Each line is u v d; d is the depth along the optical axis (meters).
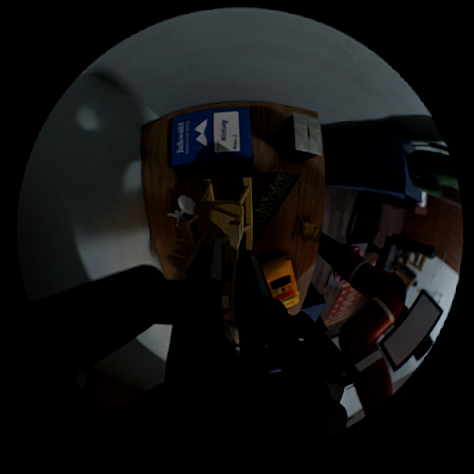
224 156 0.280
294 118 0.194
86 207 0.132
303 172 0.318
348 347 0.174
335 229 1.167
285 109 0.251
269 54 0.092
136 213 0.312
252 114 0.261
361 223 1.148
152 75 0.103
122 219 0.253
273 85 0.226
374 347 0.108
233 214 0.094
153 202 0.337
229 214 0.094
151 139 0.270
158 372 0.199
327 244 0.628
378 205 1.064
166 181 0.319
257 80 0.208
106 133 0.132
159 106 0.262
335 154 0.633
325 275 1.372
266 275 0.348
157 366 0.214
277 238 0.382
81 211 0.119
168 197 0.335
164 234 0.372
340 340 0.223
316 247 0.397
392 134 0.158
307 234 0.331
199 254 0.063
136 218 0.313
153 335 0.277
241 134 0.261
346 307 1.726
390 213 1.097
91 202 0.145
